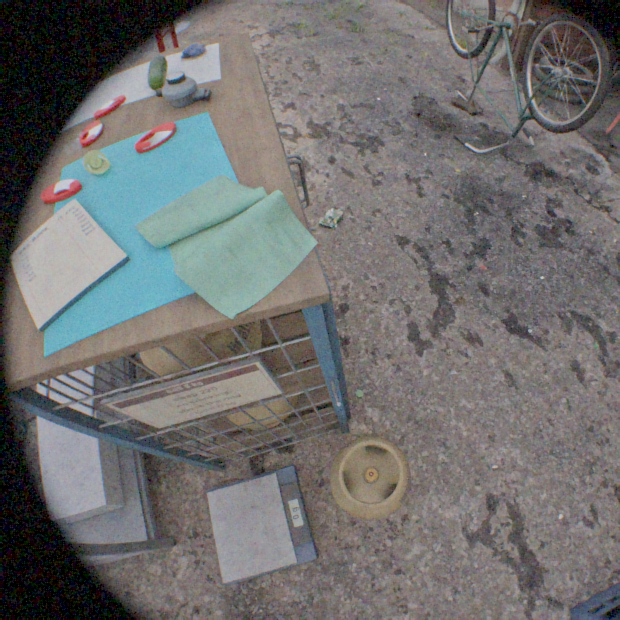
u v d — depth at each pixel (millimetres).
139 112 607
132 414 543
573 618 934
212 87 653
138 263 409
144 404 526
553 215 1876
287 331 879
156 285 393
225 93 638
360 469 976
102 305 376
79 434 946
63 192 478
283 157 525
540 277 1642
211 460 1053
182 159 518
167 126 555
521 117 1878
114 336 359
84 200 469
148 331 364
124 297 383
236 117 587
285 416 1059
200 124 572
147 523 940
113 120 597
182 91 577
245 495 1072
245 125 573
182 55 739
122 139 557
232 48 774
